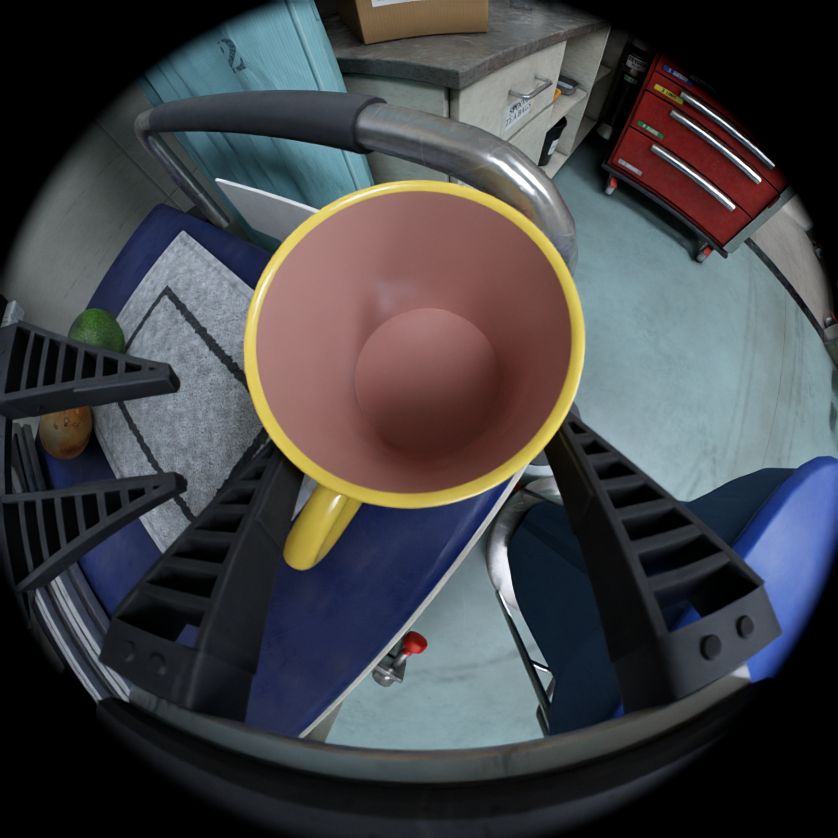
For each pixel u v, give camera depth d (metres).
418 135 0.094
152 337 0.247
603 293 1.038
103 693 0.171
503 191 0.099
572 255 0.118
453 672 0.899
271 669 0.200
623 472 0.068
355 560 0.209
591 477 0.065
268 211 0.246
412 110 0.094
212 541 0.061
